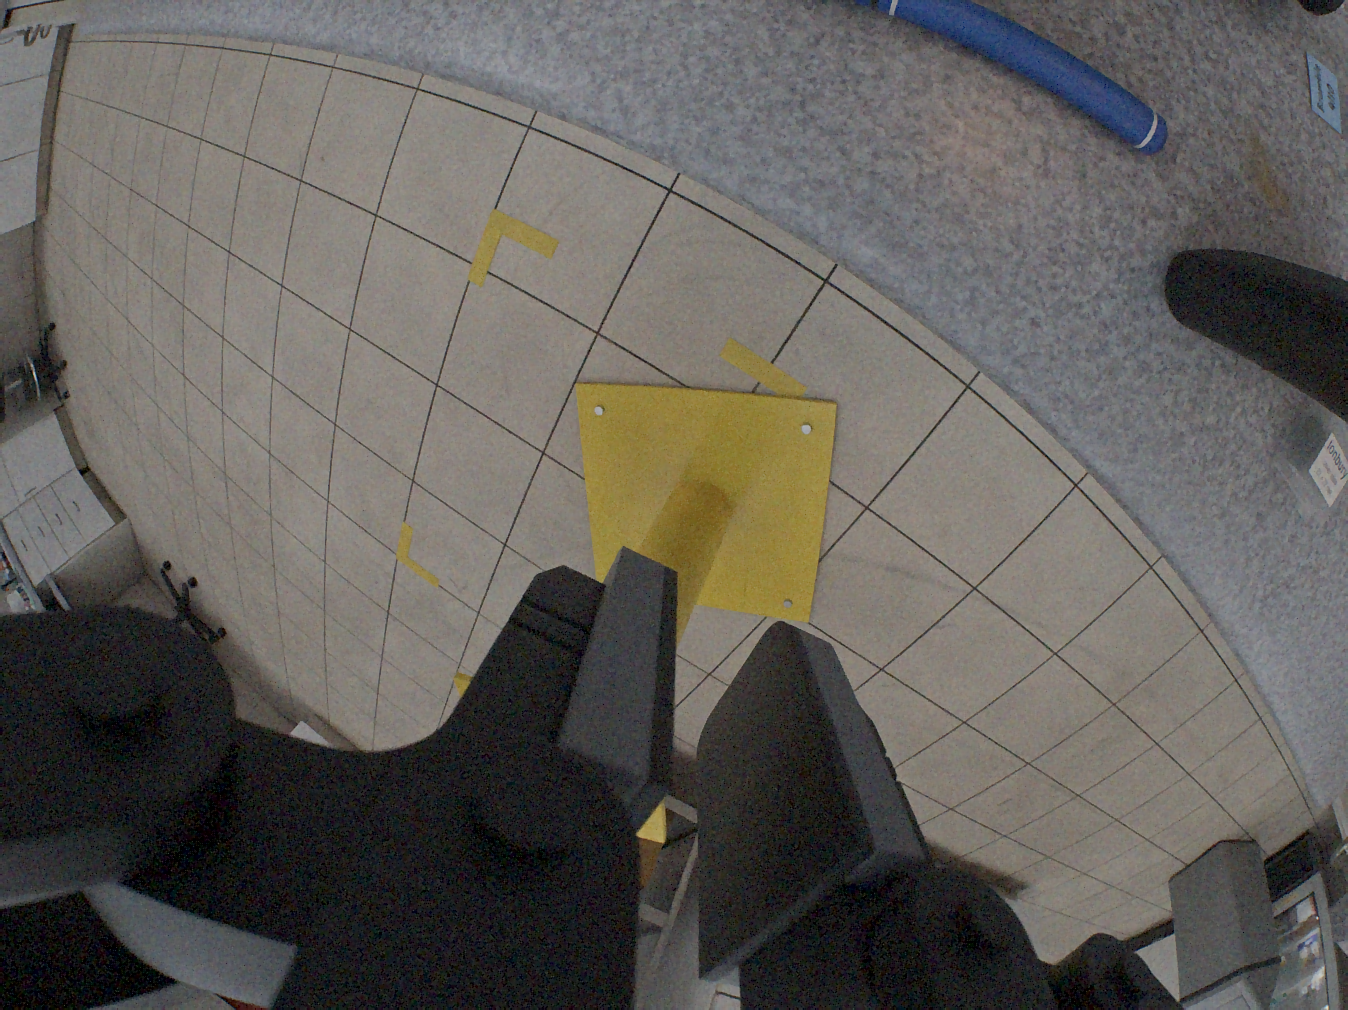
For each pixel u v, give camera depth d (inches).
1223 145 2.85
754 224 32.06
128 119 39.22
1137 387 4.96
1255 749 34.93
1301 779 32.89
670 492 43.92
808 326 34.48
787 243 32.06
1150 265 4.18
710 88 5.02
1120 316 4.67
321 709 97.25
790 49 4.49
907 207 5.09
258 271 46.19
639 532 46.87
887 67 4.27
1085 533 34.09
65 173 48.56
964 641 42.50
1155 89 2.98
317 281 44.52
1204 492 5.08
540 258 37.60
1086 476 32.14
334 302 45.18
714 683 54.15
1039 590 37.76
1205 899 39.32
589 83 5.32
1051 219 4.49
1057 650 39.67
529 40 5.13
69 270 61.30
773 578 44.95
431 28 5.22
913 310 5.81
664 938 42.14
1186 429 4.87
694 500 40.04
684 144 5.49
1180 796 42.13
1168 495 5.36
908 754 51.32
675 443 41.59
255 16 5.29
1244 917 30.25
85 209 51.12
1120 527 32.66
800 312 34.17
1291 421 3.93
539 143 32.83
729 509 42.53
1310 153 1.98
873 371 34.53
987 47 3.46
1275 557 4.82
